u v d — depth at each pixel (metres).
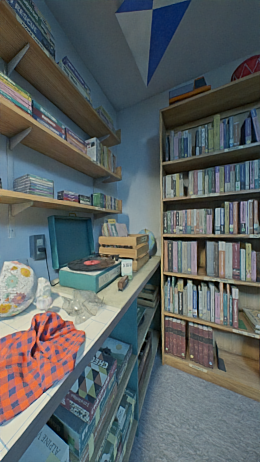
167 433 0.868
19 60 0.657
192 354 1.210
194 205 1.396
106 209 1.139
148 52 1.085
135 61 1.150
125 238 1.064
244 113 1.210
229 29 1.046
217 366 1.162
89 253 1.145
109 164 1.278
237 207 1.099
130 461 0.768
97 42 1.102
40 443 0.382
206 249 1.183
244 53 1.197
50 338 0.432
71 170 1.092
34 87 0.819
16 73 0.746
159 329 1.564
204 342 1.159
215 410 0.969
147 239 1.301
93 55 1.185
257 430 0.871
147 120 1.606
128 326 0.865
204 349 1.160
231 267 1.075
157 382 1.150
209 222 1.121
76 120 1.080
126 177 1.738
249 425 0.893
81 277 0.737
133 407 0.804
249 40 1.112
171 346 1.284
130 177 1.715
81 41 1.094
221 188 1.093
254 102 1.168
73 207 0.869
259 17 0.988
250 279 1.021
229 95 1.107
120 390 0.666
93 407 0.466
